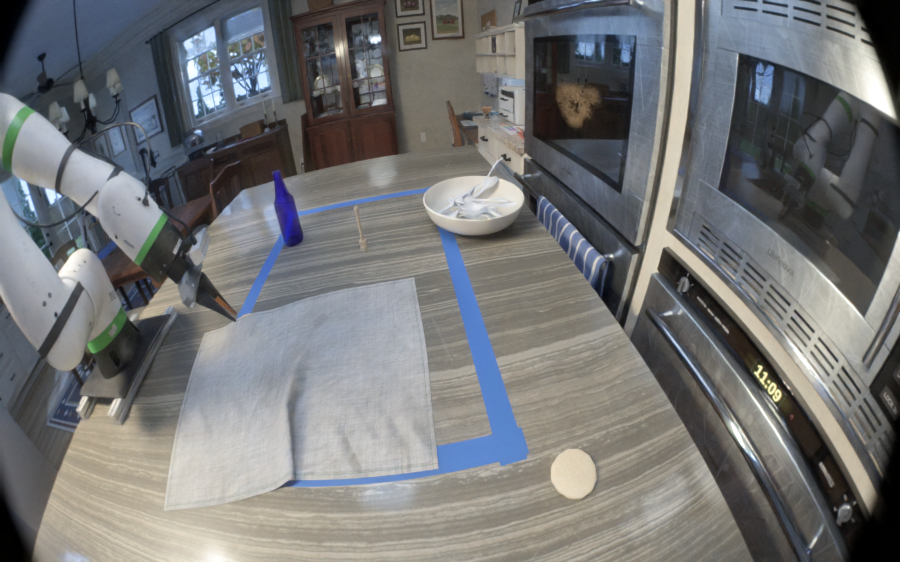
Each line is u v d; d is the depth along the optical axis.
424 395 0.459
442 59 3.582
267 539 0.288
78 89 0.805
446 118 3.989
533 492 0.332
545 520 0.302
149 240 0.379
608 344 0.496
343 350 0.540
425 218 0.916
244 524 0.298
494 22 2.816
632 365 0.454
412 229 0.869
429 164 1.325
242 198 1.318
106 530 0.214
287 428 0.394
